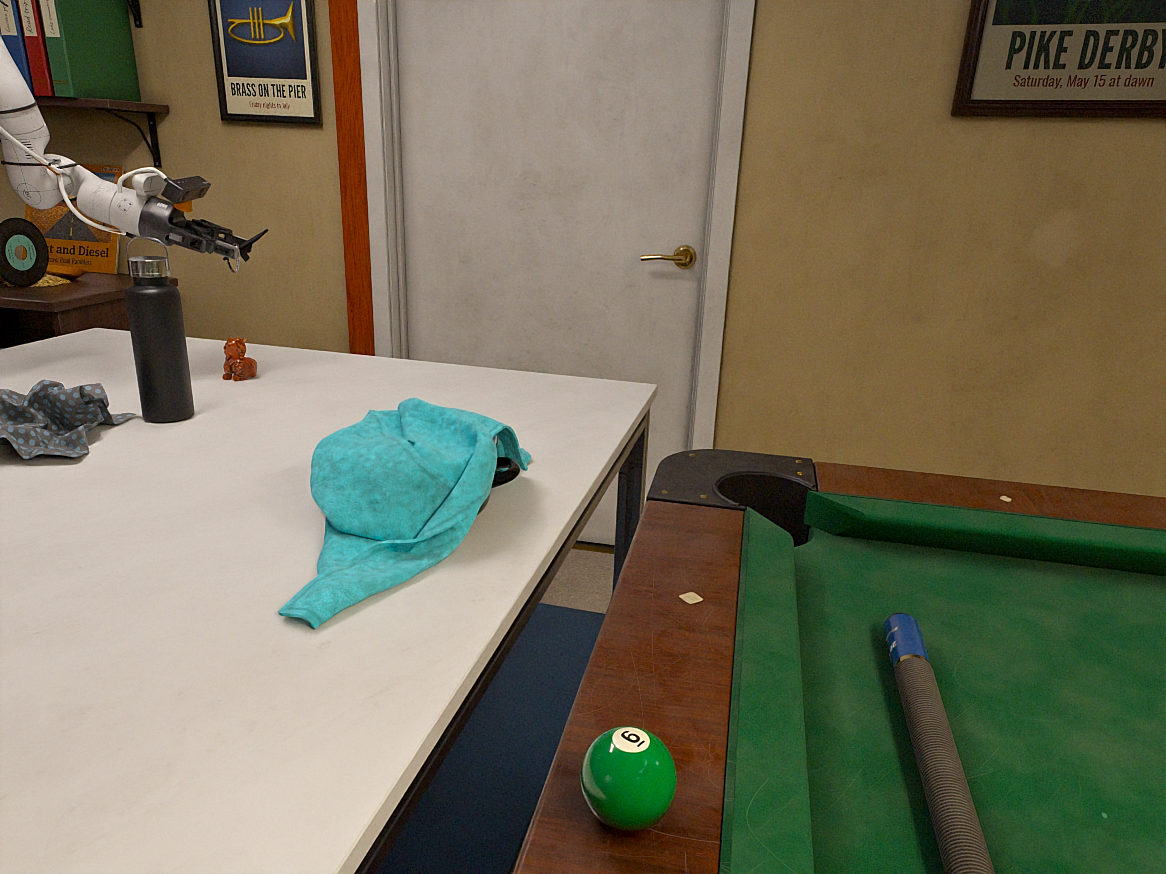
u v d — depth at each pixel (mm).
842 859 540
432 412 1053
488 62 2279
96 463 1157
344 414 1399
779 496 1057
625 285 2384
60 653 738
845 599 853
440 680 715
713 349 2289
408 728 656
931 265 2122
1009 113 1968
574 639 1724
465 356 2555
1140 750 654
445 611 820
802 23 2021
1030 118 1982
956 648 776
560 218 2365
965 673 739
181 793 587
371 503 921
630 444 1474
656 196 2291
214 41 2316
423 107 2353
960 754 639
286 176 2415
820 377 2265
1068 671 749
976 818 546
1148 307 2051
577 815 508
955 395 2206
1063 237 2042
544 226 2382
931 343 2179
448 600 840
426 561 891
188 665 726
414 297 2532
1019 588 890
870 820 572
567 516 1041
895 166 2071
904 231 2111
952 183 2056
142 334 1277
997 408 2194
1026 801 596
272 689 698
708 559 831
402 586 864
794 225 2161
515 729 1453
